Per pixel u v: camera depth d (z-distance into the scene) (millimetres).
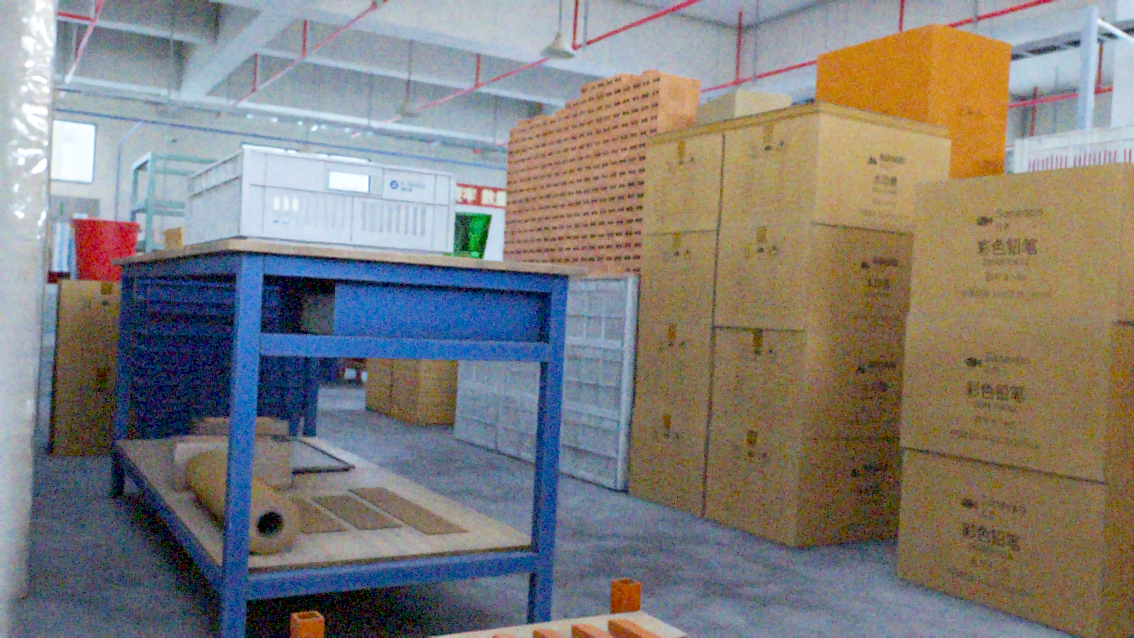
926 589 2730
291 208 1876
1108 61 11503
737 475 3400
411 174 1993
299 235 1885
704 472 3560
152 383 3661
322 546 2073
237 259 1856
